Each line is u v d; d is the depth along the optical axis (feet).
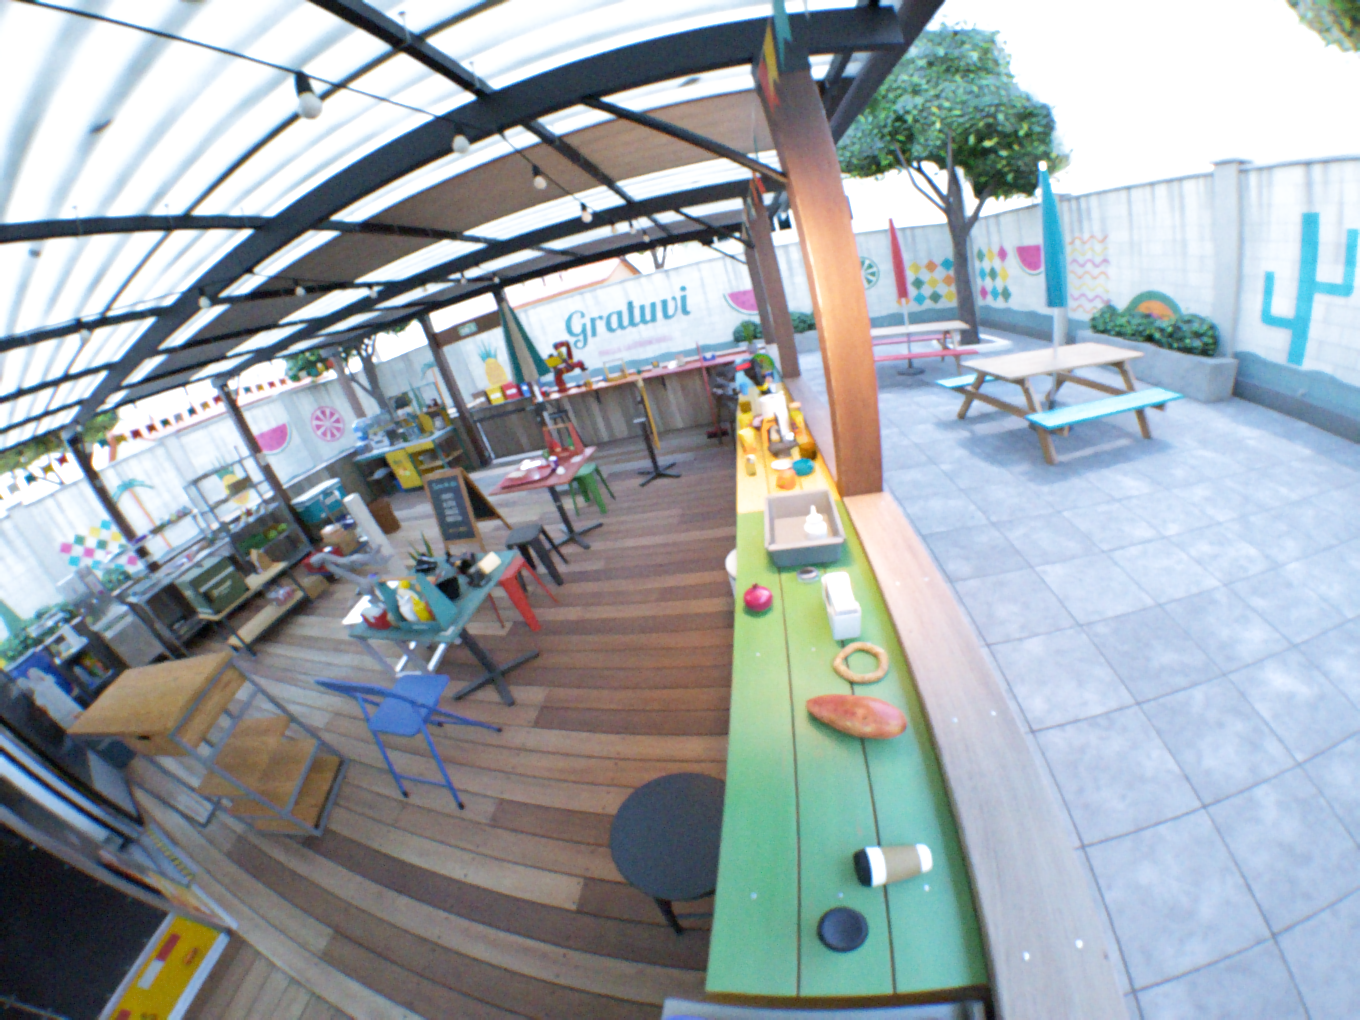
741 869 1.683
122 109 1.237
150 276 3.871
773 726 2.510
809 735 2.374
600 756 5.446
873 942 1.162
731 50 2.699
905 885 1.370
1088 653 4.521
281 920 2.920
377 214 5.776
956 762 1.772
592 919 3.244
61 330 3.253
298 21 1.475
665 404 18.804
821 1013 0.971
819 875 1.552
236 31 1.244
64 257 2.204
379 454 20.006
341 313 11.468
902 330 18.339
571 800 4.817
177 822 4.152
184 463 20.262
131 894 1.813
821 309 3.743
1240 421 7.604
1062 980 0.638
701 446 16.529
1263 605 3.490
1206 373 8.829
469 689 7.048
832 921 1.148
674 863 2.234
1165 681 3.560
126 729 2.945
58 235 1.720
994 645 5.342
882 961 1.066
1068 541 6.640
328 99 2.464
